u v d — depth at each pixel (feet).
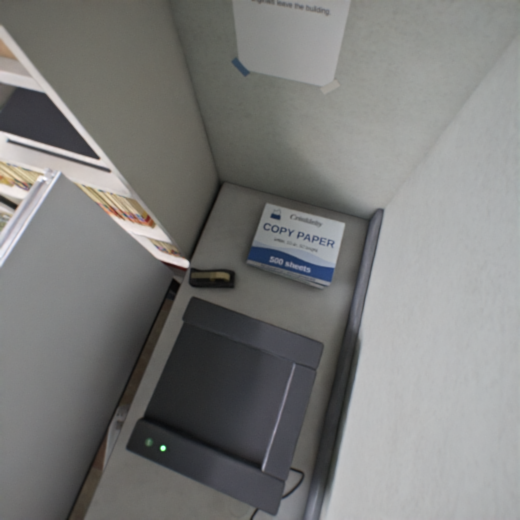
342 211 3.674
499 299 1.111
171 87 2.235
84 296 2.340
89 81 1.521
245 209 3.737
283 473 2.154
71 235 2.025
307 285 3.407
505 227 1.197
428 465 1.241
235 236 3.620
